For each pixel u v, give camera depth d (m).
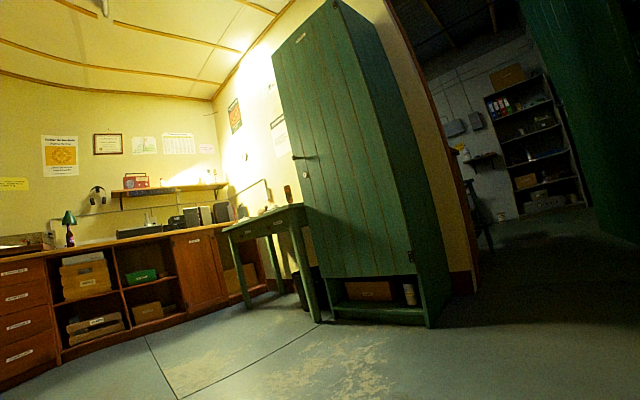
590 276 0.888
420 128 1.328
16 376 1.174
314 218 1.409
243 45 2.326
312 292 1.444
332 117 1.235
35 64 1.665
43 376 1.176
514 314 0.851
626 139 0.885
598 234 1.328
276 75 1.511
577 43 0.999
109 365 1.154
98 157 2.084
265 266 2.622
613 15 0.806
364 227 1.176
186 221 2.203
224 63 2.520
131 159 2.335
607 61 0.862
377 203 1.112
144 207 2.342
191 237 2.137
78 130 1.966
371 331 1.147
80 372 1.113
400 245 1.052
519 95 2.686
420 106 1.308
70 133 1.910
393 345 0.959
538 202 2.468
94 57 1.754
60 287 1.519
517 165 2.599
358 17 1.264
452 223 1.264
